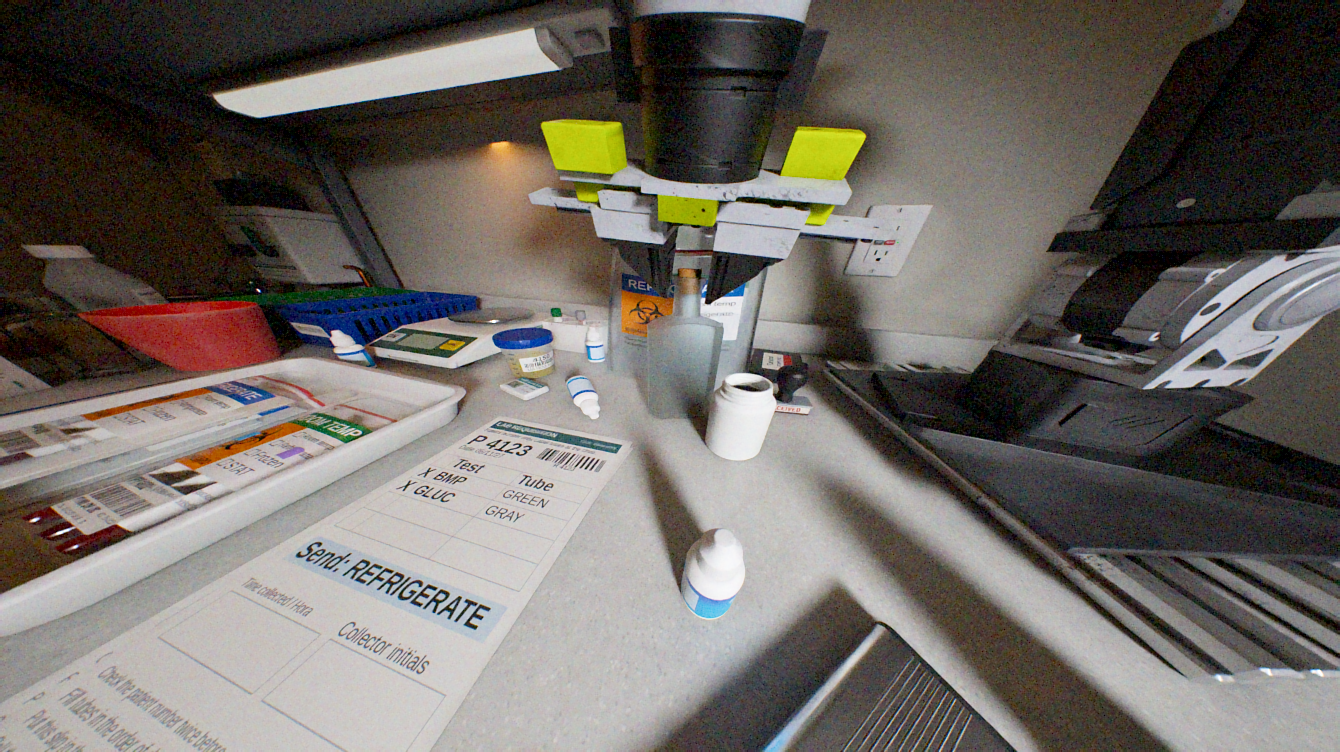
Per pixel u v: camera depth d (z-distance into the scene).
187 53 0.291
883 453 0.227
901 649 0.104
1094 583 0.130
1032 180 0.302
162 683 0.096
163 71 0.324
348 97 0.323
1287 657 0.097
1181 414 0.161
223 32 0.260
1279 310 0.124
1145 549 0.126
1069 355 0.186
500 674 0.101
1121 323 0.156
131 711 0.090
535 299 0.578
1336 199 0.102
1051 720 0.095
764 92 0.094
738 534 0.156
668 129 0.104
